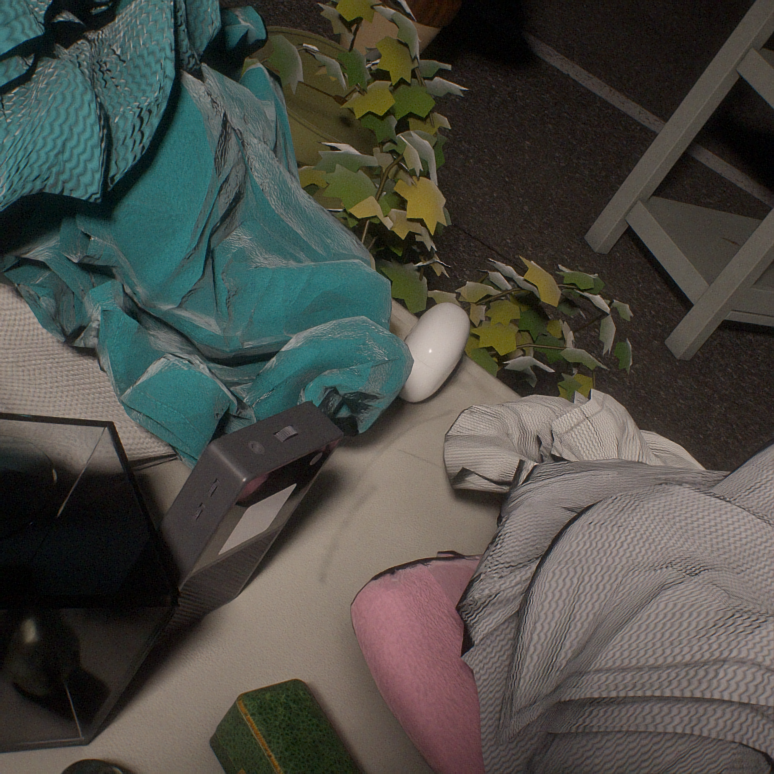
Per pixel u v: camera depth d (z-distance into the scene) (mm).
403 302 2085
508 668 491
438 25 2208
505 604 496
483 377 779
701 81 2418
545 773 476
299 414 492
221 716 503
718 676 450
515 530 502
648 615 470
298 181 707
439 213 1038
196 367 513
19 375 556
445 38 3046
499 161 2684
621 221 2552
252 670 527
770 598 481
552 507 516
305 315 617
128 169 539
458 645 549
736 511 498
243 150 622
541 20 3501
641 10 4065
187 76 580
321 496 626
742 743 455
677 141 2453
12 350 573
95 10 608
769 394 2507
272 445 471
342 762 477
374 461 667
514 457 593
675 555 484
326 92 2026
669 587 474
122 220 561
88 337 553
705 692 451
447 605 560
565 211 2665
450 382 757
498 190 2578
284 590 568
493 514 684
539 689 489
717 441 2265
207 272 594
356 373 576
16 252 575
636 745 460
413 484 669
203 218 584
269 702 480
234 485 455
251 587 560
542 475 544
